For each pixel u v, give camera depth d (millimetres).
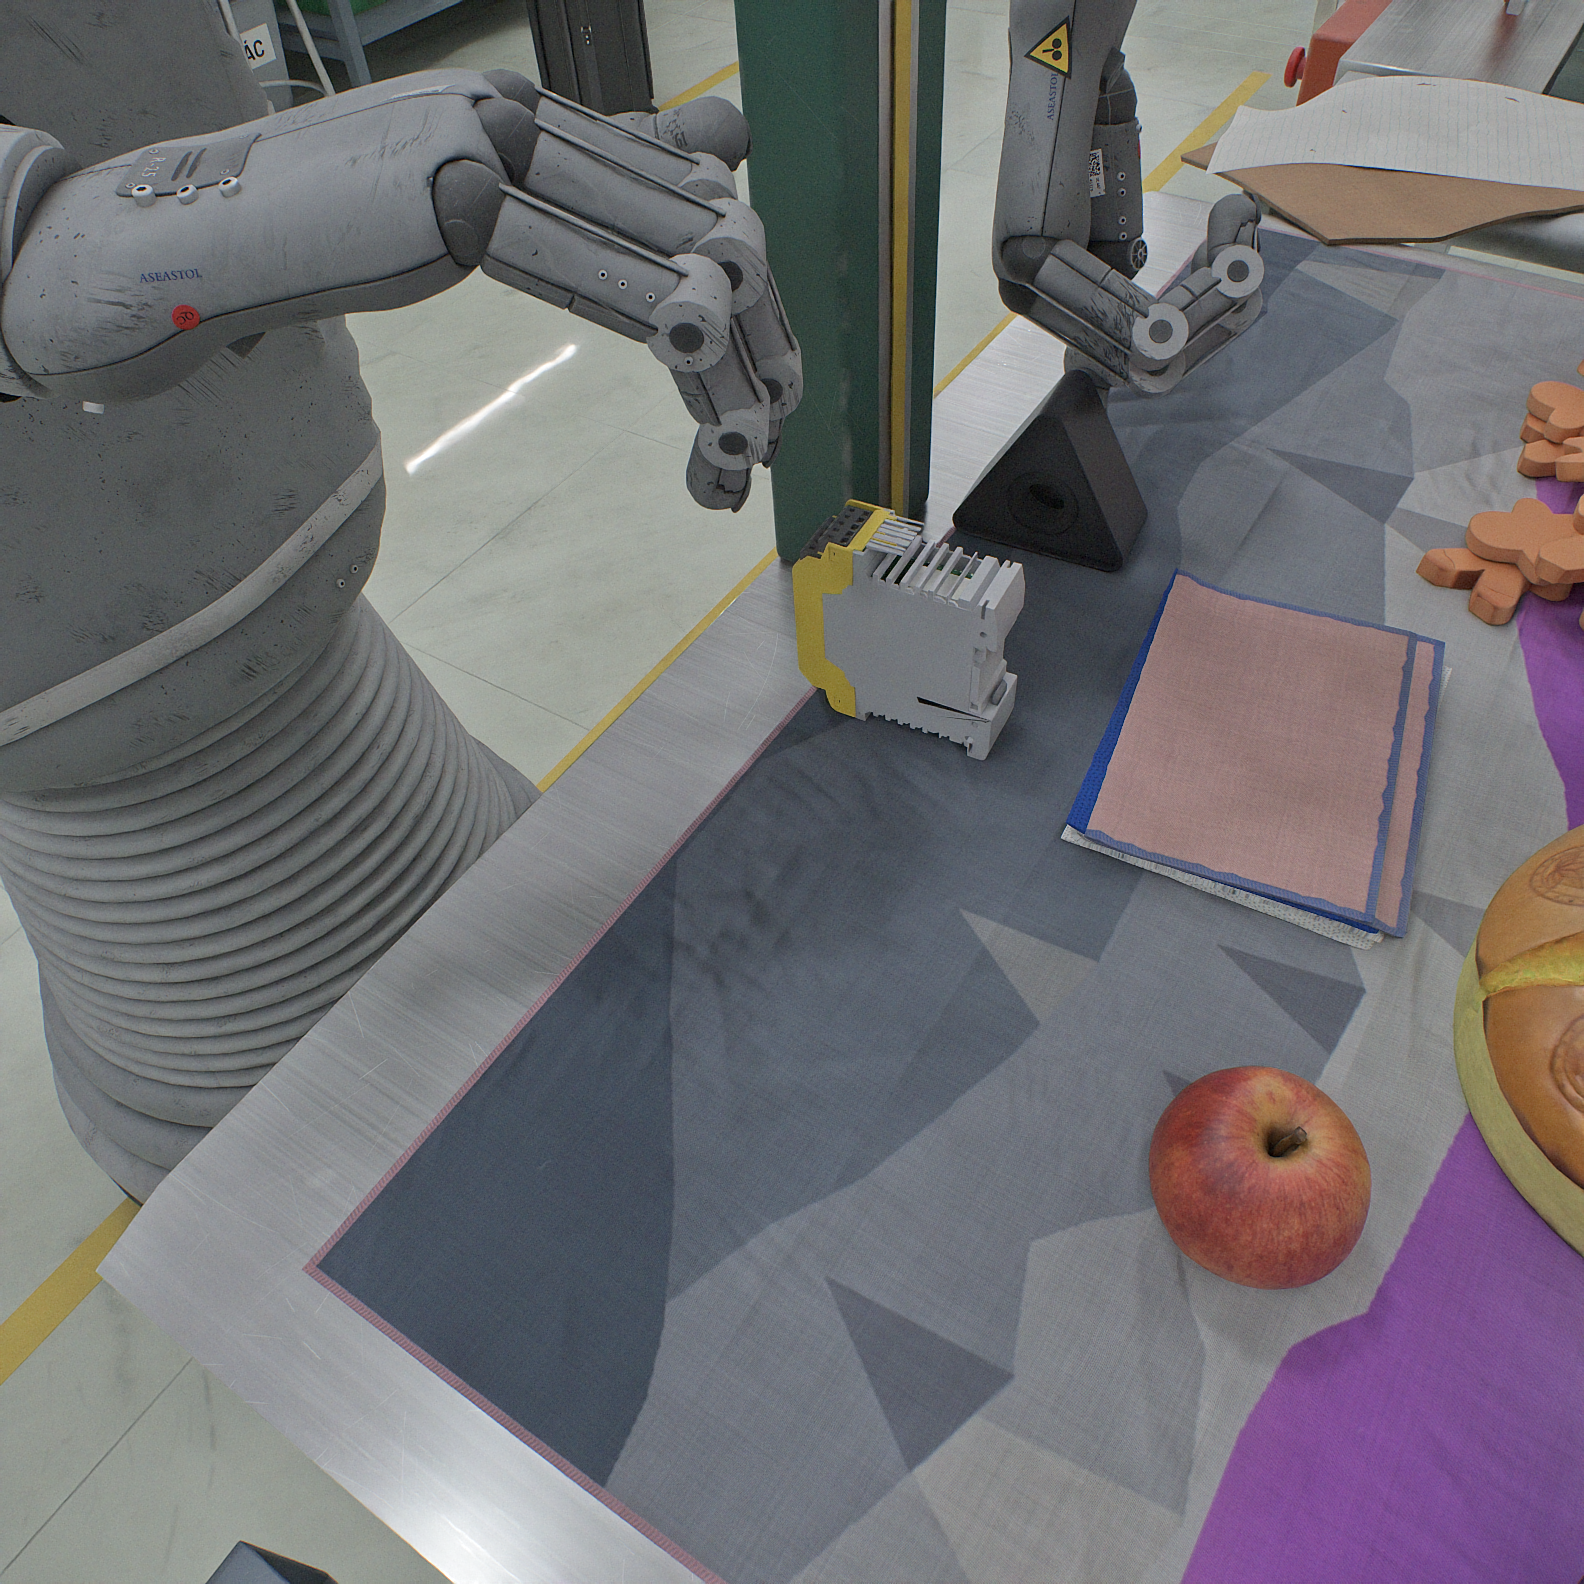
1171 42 3248
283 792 959
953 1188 442
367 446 933
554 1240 437
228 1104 1081
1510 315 809
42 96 656
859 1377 402
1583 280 2347
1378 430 731
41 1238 1254
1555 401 702
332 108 396
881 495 647
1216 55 3173
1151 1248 425
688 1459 389
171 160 386
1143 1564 364
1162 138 2851
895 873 535
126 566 780
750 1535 374
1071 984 495
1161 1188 396
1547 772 554
